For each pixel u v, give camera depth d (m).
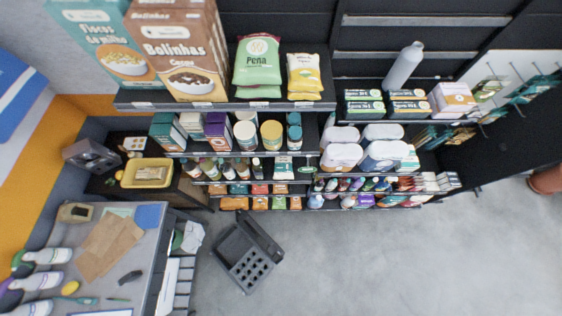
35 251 1.024
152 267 1.096
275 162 1.289
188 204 1.964
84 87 1.085
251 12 0.725
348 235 1.970
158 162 1.298
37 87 0.864
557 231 2.012
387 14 0.736
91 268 1.076
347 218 2.037
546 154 1.043
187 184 1.623
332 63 0.926
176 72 0.579
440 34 0.808
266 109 0.717
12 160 0.939
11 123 0.790
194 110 0.715
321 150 1.248
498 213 2.078
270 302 1.735
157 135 0.851
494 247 1.942
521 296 1.777
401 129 1.115
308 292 1.769
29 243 1.000
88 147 1.110
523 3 0.706
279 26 0.769
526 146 1.128
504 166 1.240
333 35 0.779
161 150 1.377
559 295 1.784
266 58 0.625
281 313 1.704
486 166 1.349
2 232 0.904
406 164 1.184
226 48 0.680
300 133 0.893
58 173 1.133
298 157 1.369
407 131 1.474
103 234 1.144
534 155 1.092
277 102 0.700
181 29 0.467
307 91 0.675
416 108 0.840
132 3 0.482
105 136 1.438
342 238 1.958
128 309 1.004
